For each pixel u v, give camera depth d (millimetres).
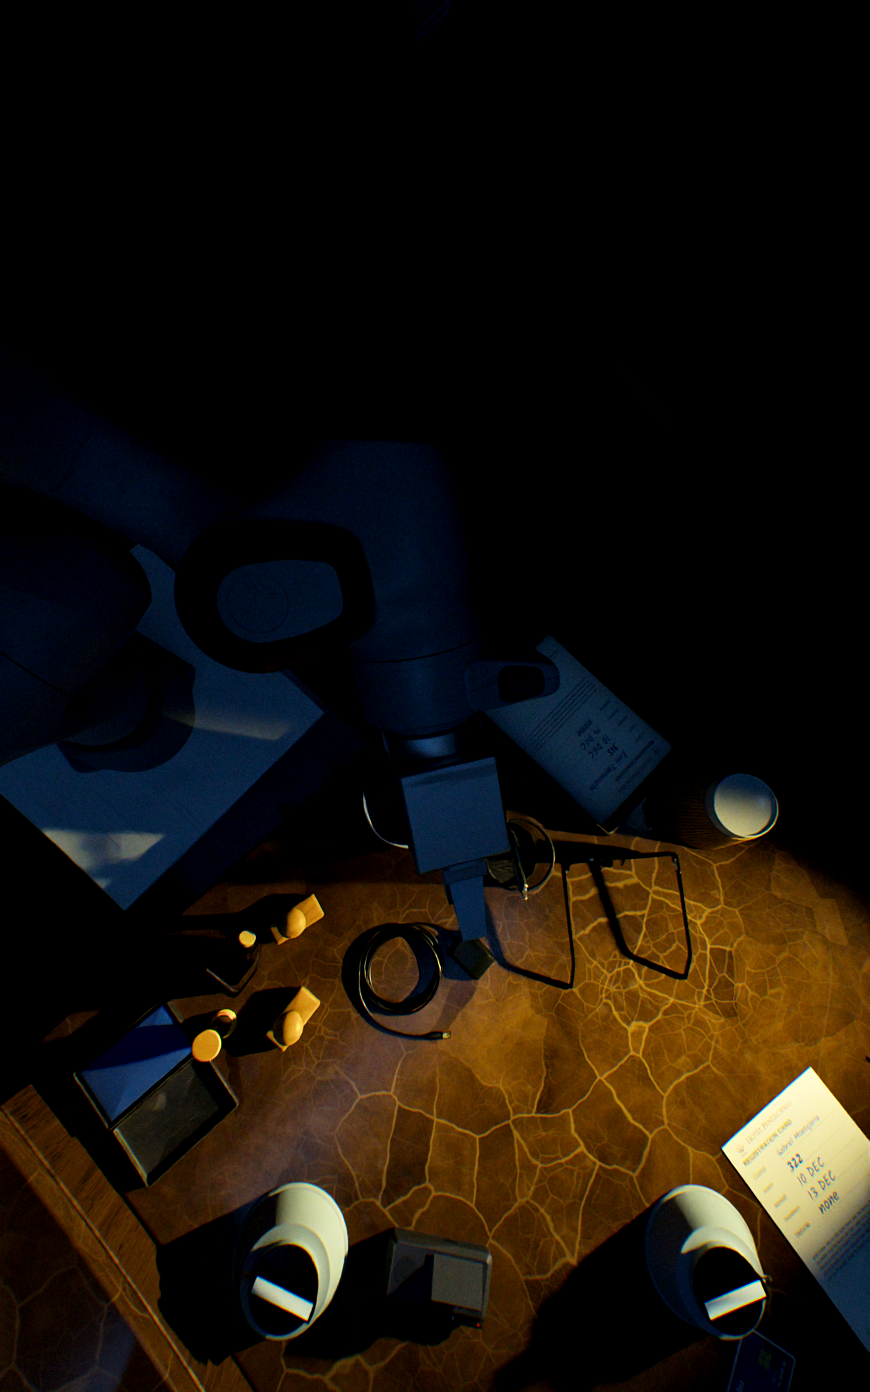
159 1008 905
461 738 497
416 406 1956
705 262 2082
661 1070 947
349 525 442
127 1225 862
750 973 975
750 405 2022
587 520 1936
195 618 440
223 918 939
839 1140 949
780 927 988
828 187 2139
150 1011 912
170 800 997
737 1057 957
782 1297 918
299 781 1752
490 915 963
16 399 459
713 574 1934
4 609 628
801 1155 943
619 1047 948
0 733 650
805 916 993
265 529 432
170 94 1416
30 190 1364
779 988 975
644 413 1999
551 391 1991
